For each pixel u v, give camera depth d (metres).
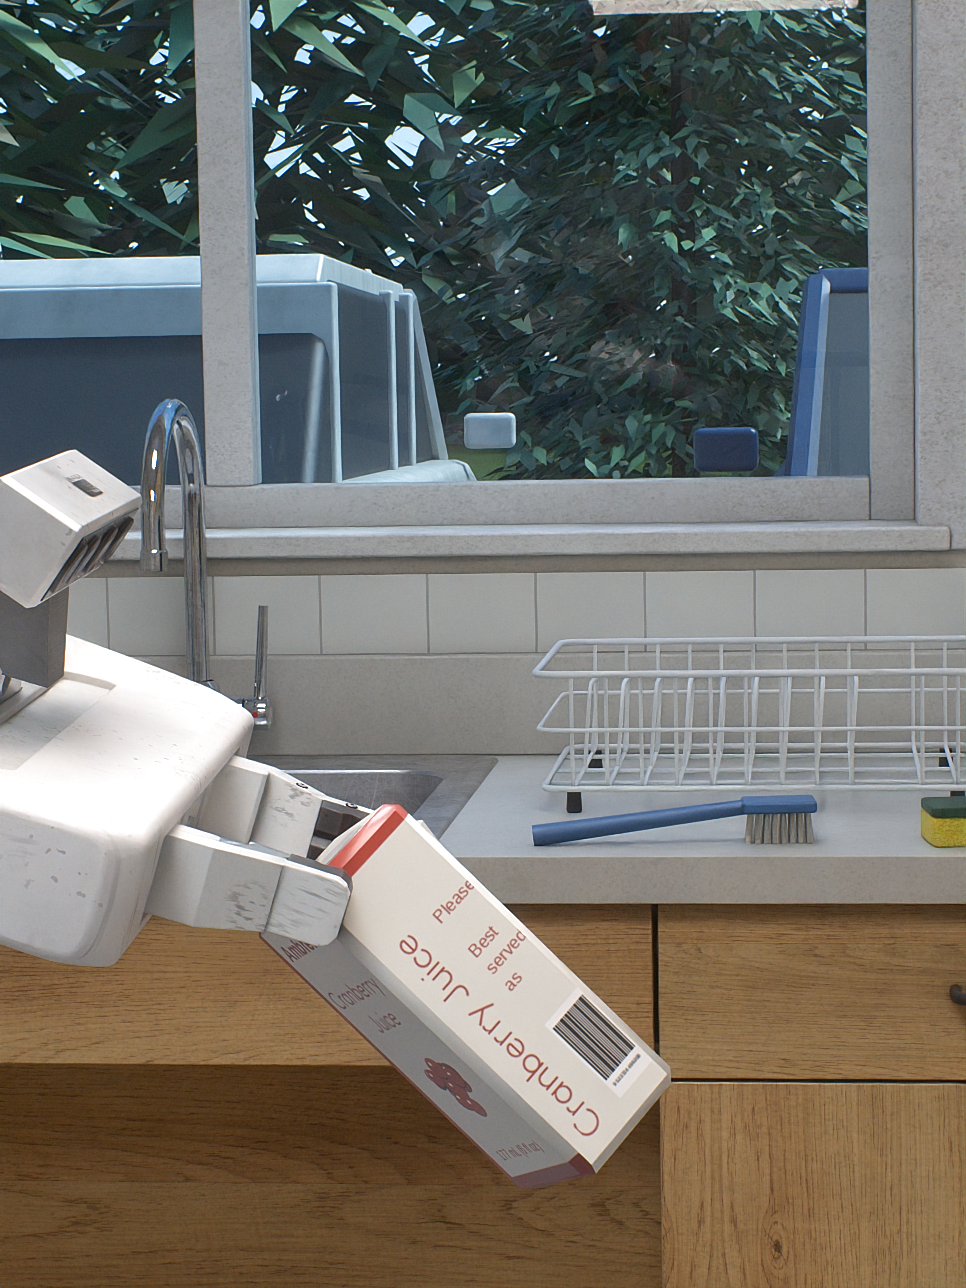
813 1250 2.569
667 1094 2.569
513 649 3.148
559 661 3.128
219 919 0.789
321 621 3.166
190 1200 2.868
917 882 2.495
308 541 3.145
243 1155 2.841
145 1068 2.810
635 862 2.518
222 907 0.789
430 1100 0.858
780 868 2.506
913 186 3.164
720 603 3.122
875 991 2.543
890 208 3.170
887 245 3.174
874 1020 2.545
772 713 3.111
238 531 3.211
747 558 3.121
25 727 0.832
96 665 0.918
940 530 3.078
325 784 3.042
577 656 3.126
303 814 0.883
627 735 3.019
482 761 3.073
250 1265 2.893
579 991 0.825
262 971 2.595
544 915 2.565
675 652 3.128
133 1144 2.847
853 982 2.544
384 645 3.162
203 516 3.076
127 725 0.858
